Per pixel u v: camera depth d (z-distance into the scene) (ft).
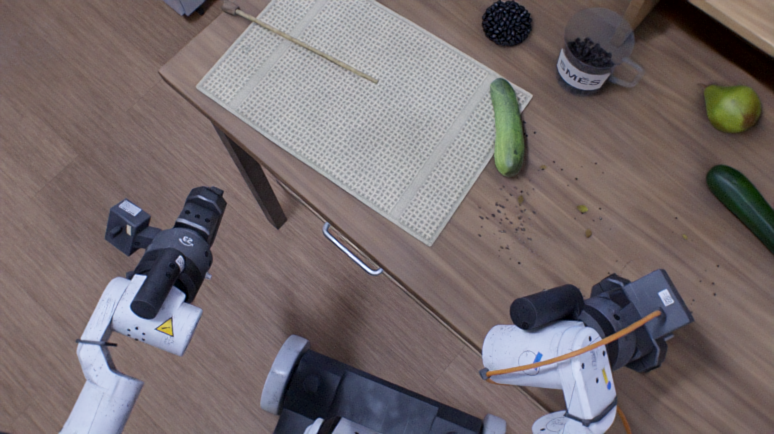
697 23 3.982
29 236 6.718
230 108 3.841
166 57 7.320
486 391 6.205
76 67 7.296
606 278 2.971
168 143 7.008
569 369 2.338
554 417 2.615
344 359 6.310
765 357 3.388
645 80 3.871
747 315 3.454
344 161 3.732
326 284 6.530
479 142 3.757
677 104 3.822
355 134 3.781
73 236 6.712
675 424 3.296
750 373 3.365
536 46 3.949
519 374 2.491
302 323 6.418
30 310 6.490
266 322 6.425
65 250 6.669
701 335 3.426
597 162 3.721
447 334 6.368
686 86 3.856
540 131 3.782
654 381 3.360
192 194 3.356
